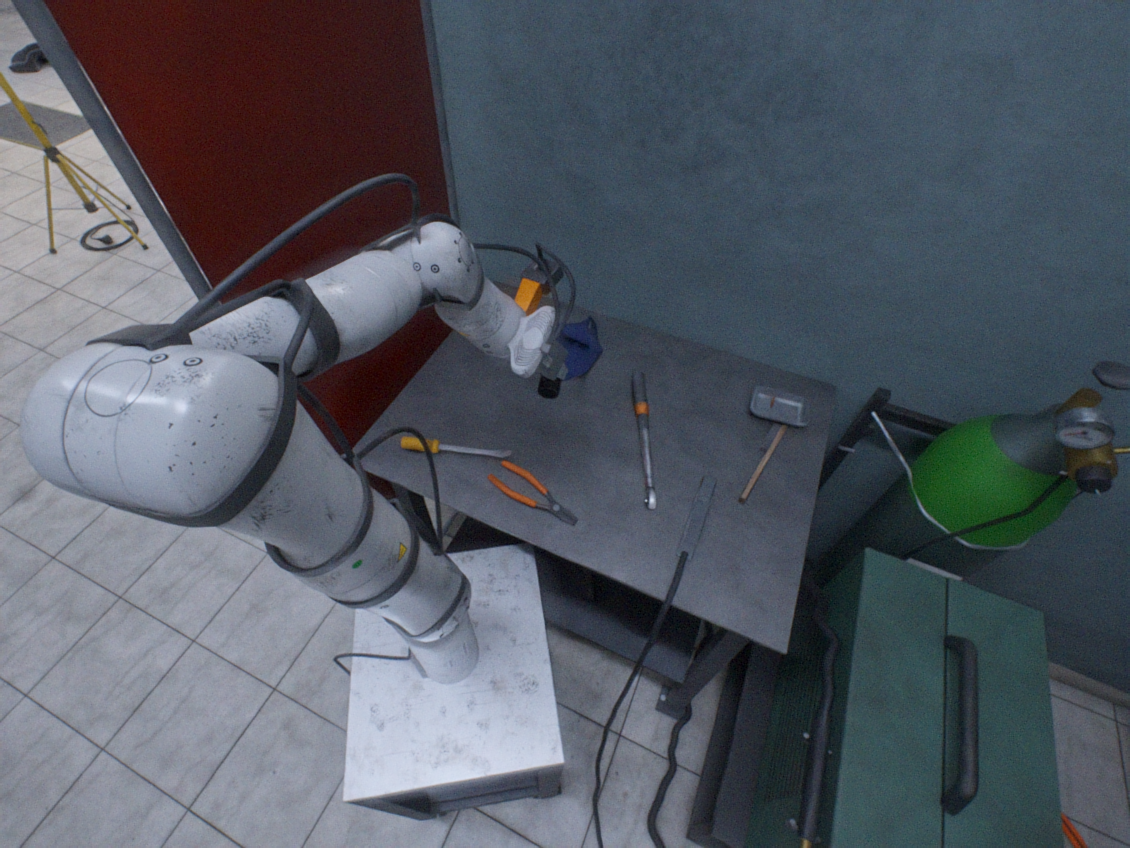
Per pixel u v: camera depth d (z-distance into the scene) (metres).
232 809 1.342
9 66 4.045
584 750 1.425
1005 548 0.923
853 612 0.931
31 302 2.489
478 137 1.090
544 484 0.977
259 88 0.680
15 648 1.568
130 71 0.550
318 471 0.342
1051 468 0.823
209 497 0.267
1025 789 0.760
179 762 1.401
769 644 0.811
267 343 0.373
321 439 0.349
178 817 1.331
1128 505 1.060
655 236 1.080
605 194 1.061
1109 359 0.888
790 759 0.965
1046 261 0.827
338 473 0.370
